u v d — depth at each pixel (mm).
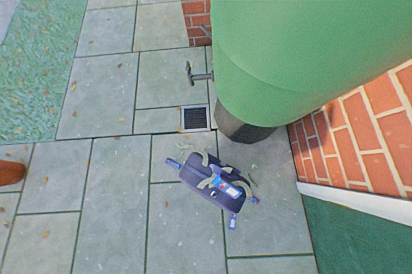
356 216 475
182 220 765
